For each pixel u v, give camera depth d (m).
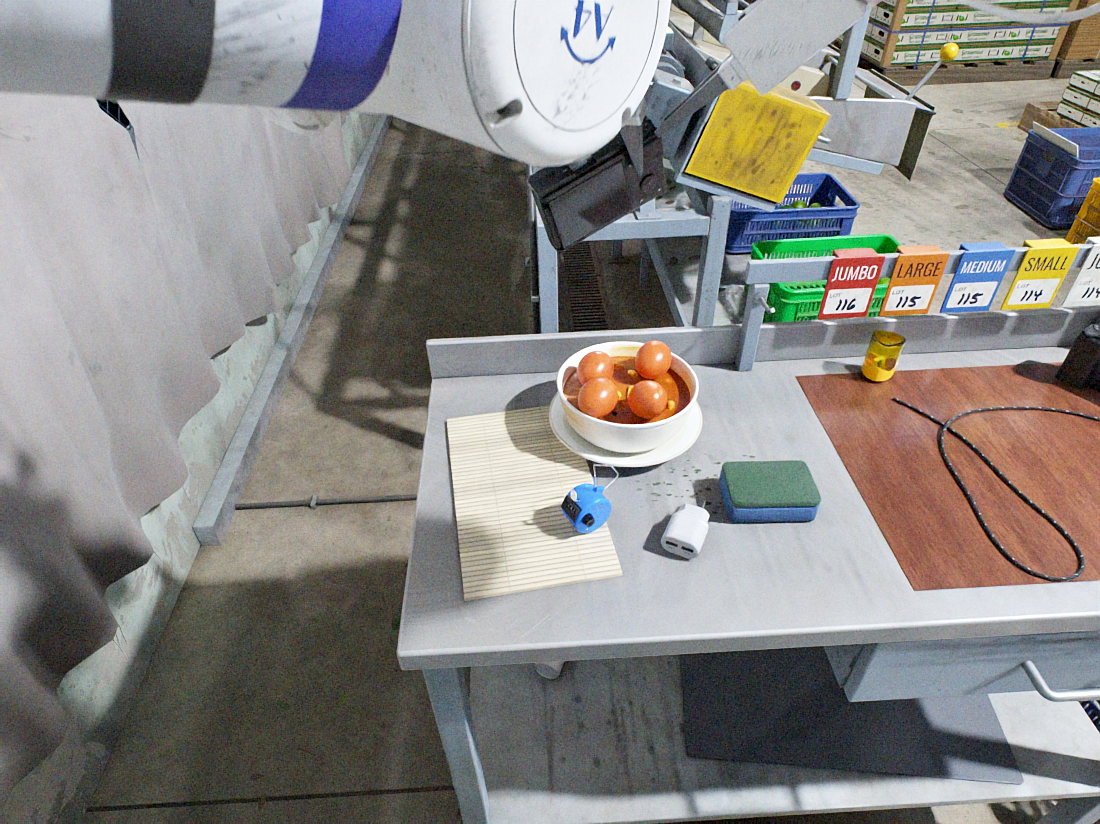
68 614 1.148
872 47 4.939
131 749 1.395
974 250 0.855
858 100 1.399
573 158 0.257
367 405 2.237
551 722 1.090
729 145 1.316
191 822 1.286
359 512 1.876
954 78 4.838
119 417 1.372
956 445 0.826
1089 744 1.039
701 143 1.312
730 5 1.689
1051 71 4.838
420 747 1.380
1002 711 1.082
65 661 1.171
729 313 1.988
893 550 0.709
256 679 1.505
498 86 0.217
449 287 2.822
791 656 1.161
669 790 1.007
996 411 0.872
